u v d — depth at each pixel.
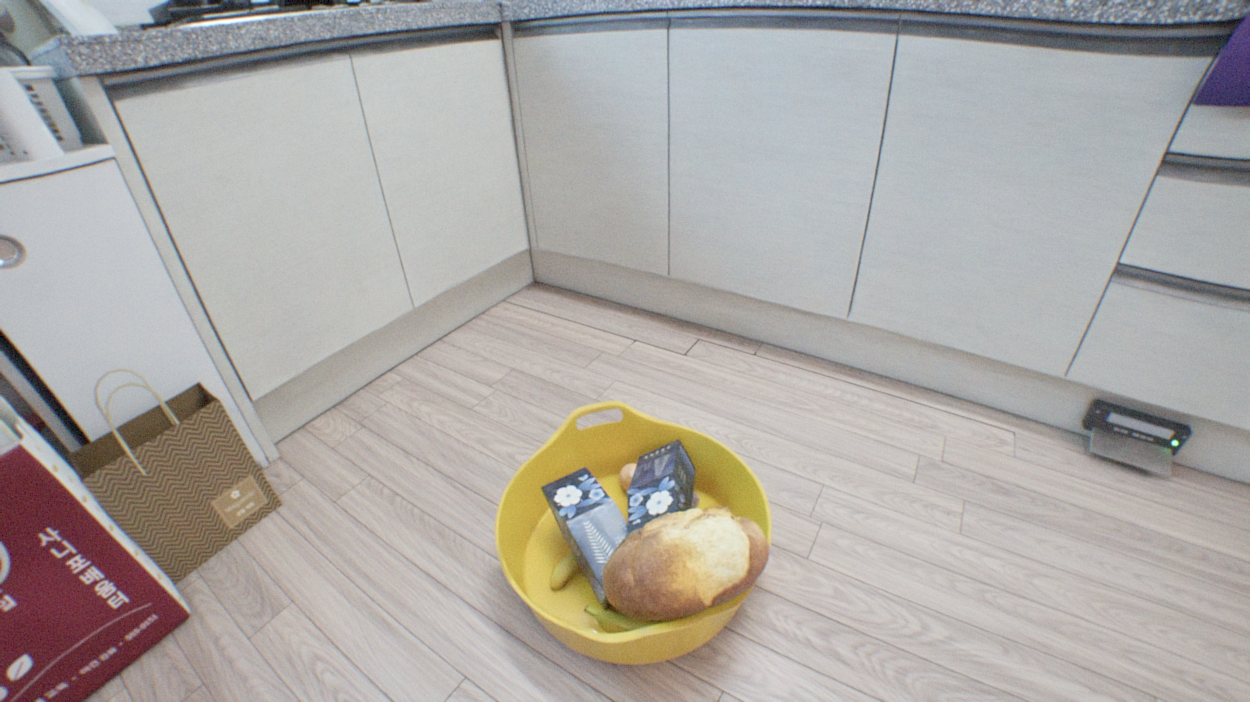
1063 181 0.792
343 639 0.742
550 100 1.301
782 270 1.197
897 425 1.096
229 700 0.650
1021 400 1.071
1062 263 0.855
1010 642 0.678
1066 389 1.001
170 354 0.825
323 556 0.872
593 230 1.447
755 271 1.238
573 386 1.268
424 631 0.757
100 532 0.617
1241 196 0.657
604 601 0.753
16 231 0.600
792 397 1.196
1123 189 0.742
